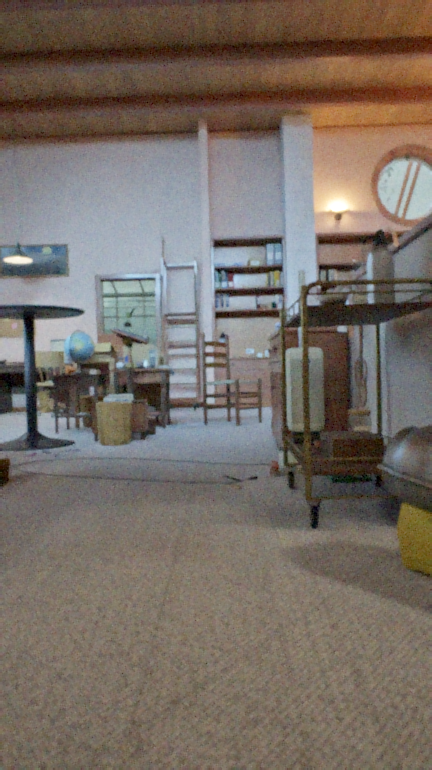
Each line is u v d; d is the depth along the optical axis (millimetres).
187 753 789
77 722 867
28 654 1085
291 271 8590
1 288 9130
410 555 1435
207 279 8616
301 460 2089
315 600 1304
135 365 6231
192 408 8874
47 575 1518
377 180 8965
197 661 1041
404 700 901
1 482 2896
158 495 2494
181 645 1104
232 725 849
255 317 9057
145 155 9042
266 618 1215
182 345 9096
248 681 969
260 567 1535
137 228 9070
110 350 5977
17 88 7543
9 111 7861
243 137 9008
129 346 5160
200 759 776
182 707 898
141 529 1948
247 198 9027
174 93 7791
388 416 2543
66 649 1101
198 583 1430
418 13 6183
